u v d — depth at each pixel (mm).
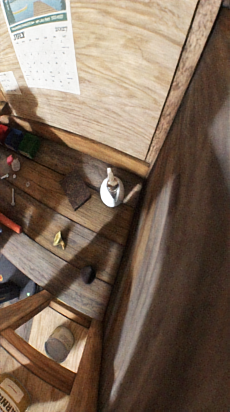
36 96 466
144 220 451
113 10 179
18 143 684
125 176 704
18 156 688
